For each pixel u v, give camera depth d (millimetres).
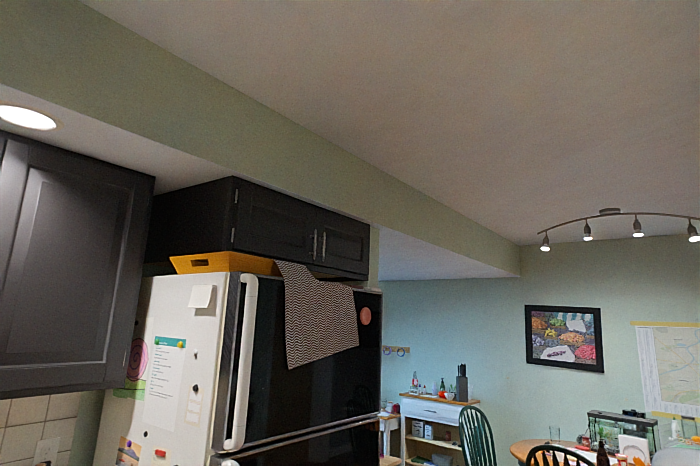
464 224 3263
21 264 1297
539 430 3919
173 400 1411
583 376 3797
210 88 1528
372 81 1529
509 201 2874
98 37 1243
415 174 2436
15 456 1508
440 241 2901
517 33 1262
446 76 1483
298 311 1524
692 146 1965
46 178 1370
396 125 1853
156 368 1503
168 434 1392
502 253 3901
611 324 3748
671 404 3425
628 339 3659
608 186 2517
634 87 1517
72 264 1399
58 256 1371
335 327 1678
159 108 1366
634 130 1829
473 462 3446
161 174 1647
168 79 1401
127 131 1279
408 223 2574
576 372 3833
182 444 1341
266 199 1712
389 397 4859
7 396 1259
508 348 4203
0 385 1233
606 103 1624
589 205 2897
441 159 2206
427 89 1566
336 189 2047
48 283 1344
